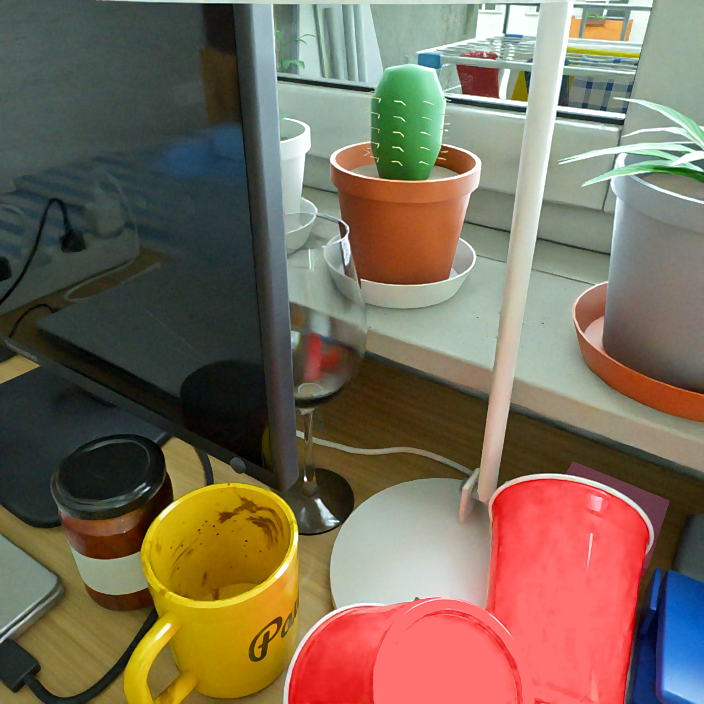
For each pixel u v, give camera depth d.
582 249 0.547
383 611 0.270
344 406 0.577
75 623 0.388
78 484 0.352
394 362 0.650
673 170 0.326
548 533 0.330
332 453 0.522
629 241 0.339
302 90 0.609
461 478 0.498
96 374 0.431
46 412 0.546
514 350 0.335
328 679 0.270
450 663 0.237
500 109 0.533
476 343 0.413
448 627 0.244
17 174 0.367
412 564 0.402
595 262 0.524
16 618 0.371
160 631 0.294
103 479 0.356
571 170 0.499
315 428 0.550
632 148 0.329
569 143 0.490
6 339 0.493
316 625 0.337
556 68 0.246
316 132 0.621
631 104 0.454
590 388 0.371
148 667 0.287
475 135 0.530
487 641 0.245
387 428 0.551
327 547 0.439
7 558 0.408
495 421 0.369
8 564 0.404
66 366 0.452
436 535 0.423
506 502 0.364
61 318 0.421
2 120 0.349
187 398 0.377
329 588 0.411
